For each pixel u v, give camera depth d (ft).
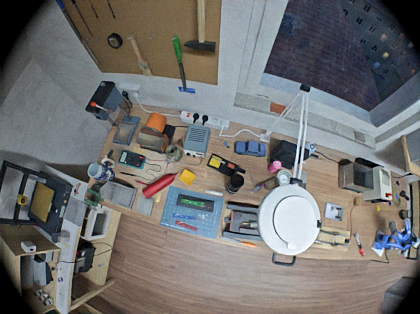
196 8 1.150
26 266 1.865
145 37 1.536
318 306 3.957
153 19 1.302
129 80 2.432
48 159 3.065
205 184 2.630
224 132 2.928
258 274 4.407
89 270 3.685
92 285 4.045
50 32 1.339
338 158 2.825
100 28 1.396
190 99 2.650
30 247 1.601
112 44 1.553
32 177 2.153
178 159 2.565
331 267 4.393
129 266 4.374
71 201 2.615
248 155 2.800
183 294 4.180
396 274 3.957
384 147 2.183
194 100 2.653
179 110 3.071
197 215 2.468
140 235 4.700
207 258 4.553
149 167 2.699
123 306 3.915
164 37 1.518
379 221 2.417
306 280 4.298
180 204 2.489
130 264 4.397
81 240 3.951
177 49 1.561
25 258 1.891
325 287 4.174
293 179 1.308
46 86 2.494
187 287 4.256
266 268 4.463
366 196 2.469
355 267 4.322
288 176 2.659
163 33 1.467
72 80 2.591
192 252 4.598
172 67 1.960
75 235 2.479
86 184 2.764
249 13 1.136
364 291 3.948
